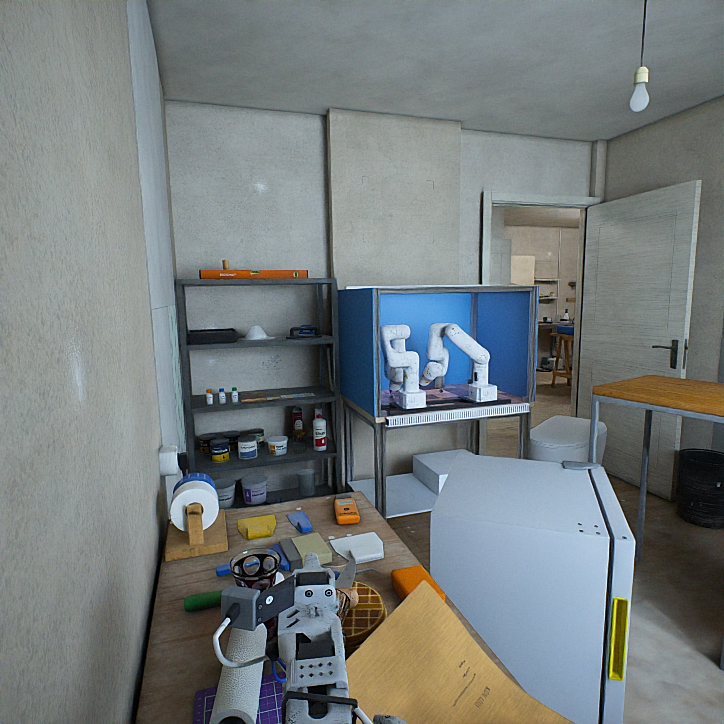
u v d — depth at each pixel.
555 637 1.126
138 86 1.355
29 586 0.366
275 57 2.313
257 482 3.015
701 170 3.020
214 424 3.118
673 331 3.060
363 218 3.109
